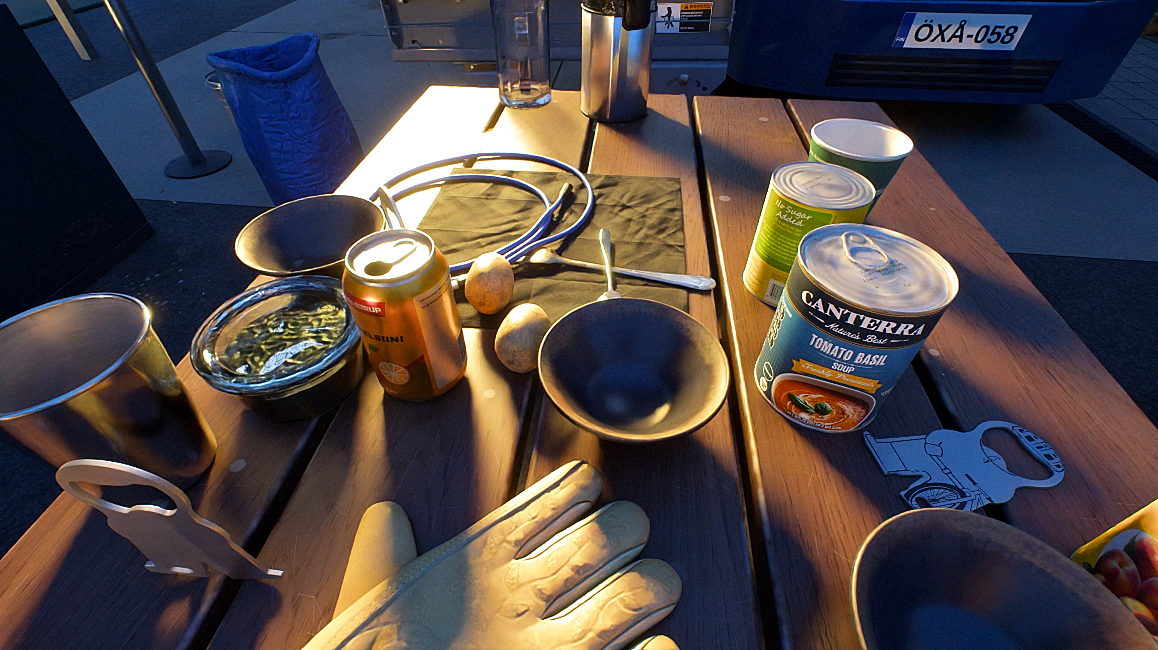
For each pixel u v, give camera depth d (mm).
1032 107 2634
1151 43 3438
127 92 2881
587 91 738
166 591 280
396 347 325
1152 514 245
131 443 277
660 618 259
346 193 598
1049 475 327
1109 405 367
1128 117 2532
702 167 663
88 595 279
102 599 277
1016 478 323
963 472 326
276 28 3865
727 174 626
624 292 452
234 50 1588
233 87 1497
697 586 280
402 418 363
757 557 312
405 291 302
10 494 1097
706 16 1237
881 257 317
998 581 249
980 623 252
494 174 627
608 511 293
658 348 370
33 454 257
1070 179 2076
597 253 505
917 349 305
